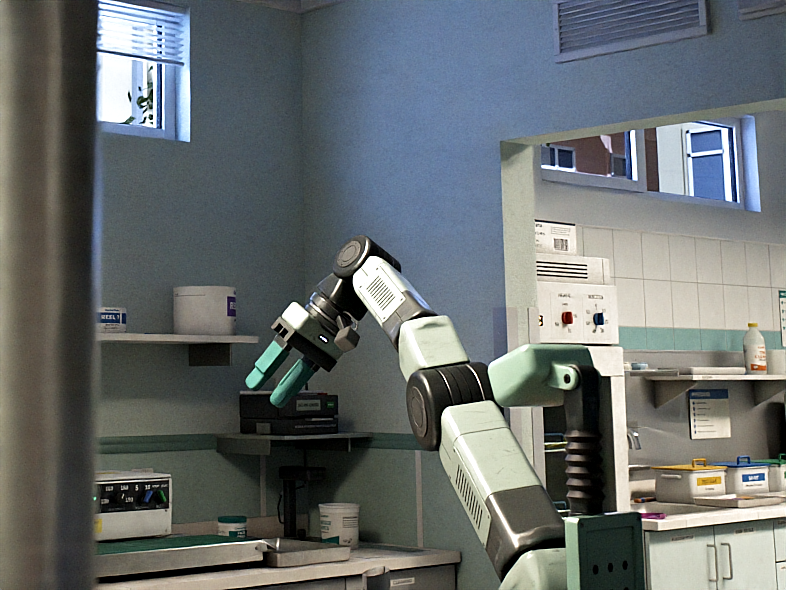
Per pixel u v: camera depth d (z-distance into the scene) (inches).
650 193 264.15
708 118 167.39
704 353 263.03
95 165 12.83
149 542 162.79
